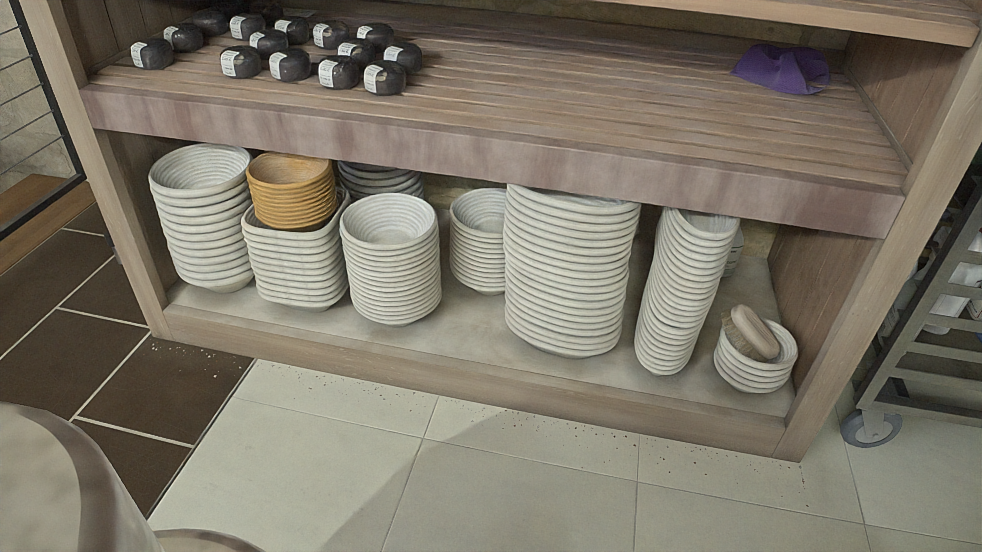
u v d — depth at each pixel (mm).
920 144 940
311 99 1083
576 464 1274
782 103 1146
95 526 124
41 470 132
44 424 142
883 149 1013
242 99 1079
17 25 1770
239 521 1148
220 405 1360
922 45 974
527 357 1369
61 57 1064
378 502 1192
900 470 1278
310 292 1352
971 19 787
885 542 1150
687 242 1077
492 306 1496
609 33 1397
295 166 1344
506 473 1253
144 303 1439
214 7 1390
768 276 1624
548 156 982
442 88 1148
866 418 1242
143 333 1523
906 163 971
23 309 1573
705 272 1094
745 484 1247
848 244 1162
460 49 1306
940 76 905
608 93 1146
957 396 1445
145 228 1390
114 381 1399
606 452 1299
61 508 125
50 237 1822
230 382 1412
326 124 1034
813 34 1343
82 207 1954
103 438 1277
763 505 1211
